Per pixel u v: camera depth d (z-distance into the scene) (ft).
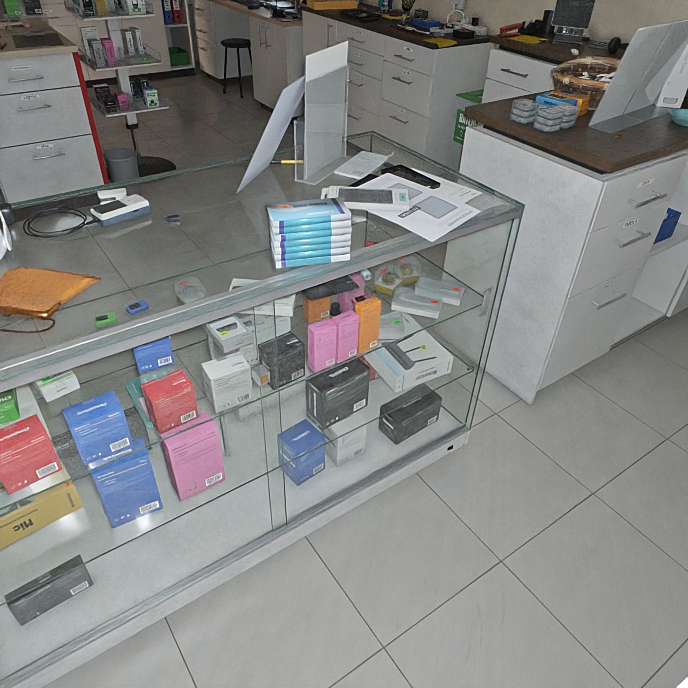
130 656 4.884
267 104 16.343
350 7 13.799
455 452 6.789
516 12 11.076
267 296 3.685
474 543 5.844
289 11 14.895
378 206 4.519
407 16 12.950
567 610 5.326
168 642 4.984
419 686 4.774
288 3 15.652
